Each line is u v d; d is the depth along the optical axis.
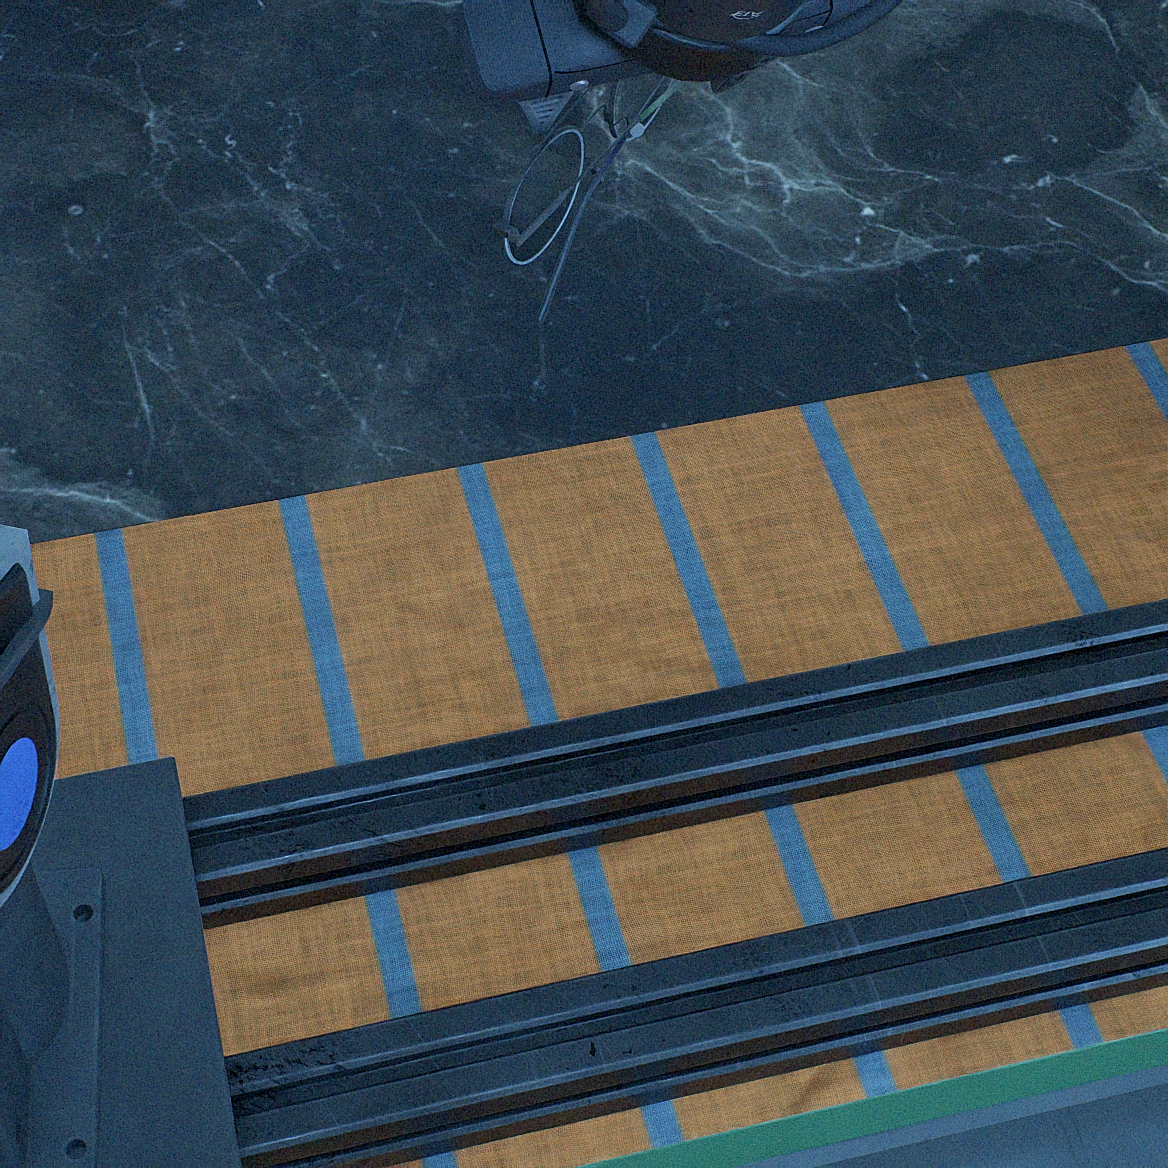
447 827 0.642
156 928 0.612
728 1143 0.623
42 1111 0.573
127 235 0.840
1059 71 0.908
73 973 0.598
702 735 0.669
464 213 0.850
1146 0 0.938
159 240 0.838
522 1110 0.605
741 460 0.773
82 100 0.889
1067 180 0.866
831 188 0.862
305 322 0.812
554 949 0.650
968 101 0.896
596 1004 0.606
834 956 0.617
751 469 0.770
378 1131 0.587
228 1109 0.579
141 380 0.792
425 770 0.653
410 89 0.896
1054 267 0.835
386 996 0.640
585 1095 0.608
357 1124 0.583
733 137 0.880
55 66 0.902
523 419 0.783
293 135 0.878
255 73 0.901
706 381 0.796
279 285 0.824
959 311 0.820
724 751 0.659
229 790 0.648
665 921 0.657
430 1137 0.601
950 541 0.751
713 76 0.619
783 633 0.725
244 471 0.766
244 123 0.882
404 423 0.781
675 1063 0.601
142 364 0.797
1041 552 0.748
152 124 0.881
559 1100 0.607
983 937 0.626
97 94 0.892
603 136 0.880
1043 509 0.760
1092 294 0.826
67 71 0.900
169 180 0.860
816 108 0.892
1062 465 0.773
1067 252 0.840
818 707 0.675
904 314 0.818
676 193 0.859
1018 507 0.761
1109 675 0.678
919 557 0.746
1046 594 0.737
